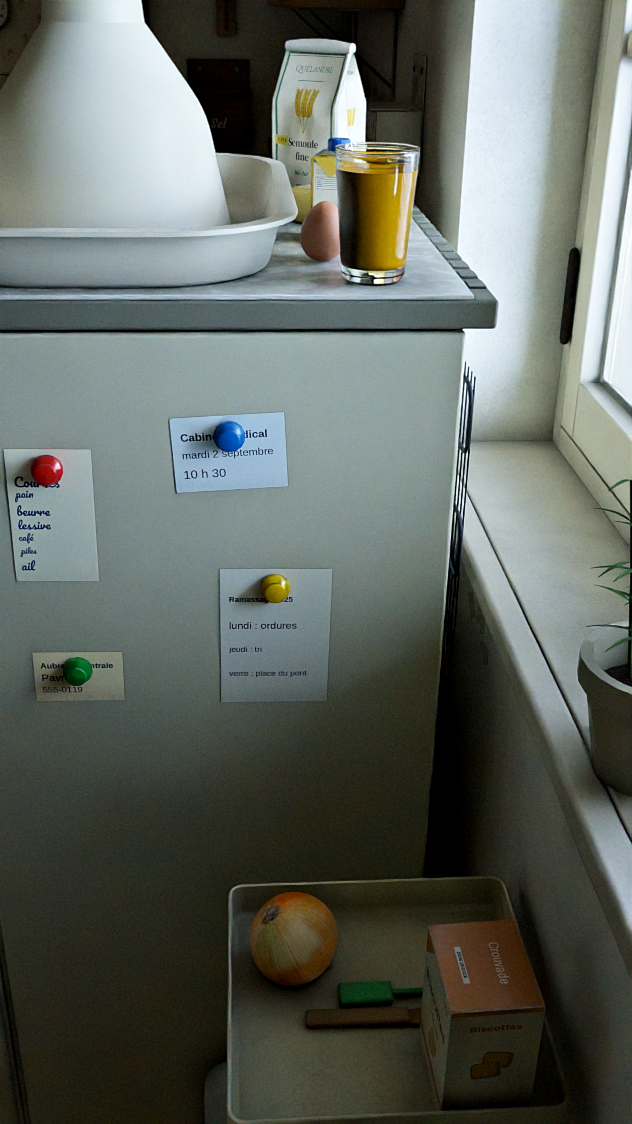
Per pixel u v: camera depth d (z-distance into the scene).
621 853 0.734
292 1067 0.900
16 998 1.261
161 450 0.976
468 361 1.379
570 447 1.350
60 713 1.093
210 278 0.939
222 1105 1.282
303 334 0.939
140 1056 1.316
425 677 1.102
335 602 1.057
